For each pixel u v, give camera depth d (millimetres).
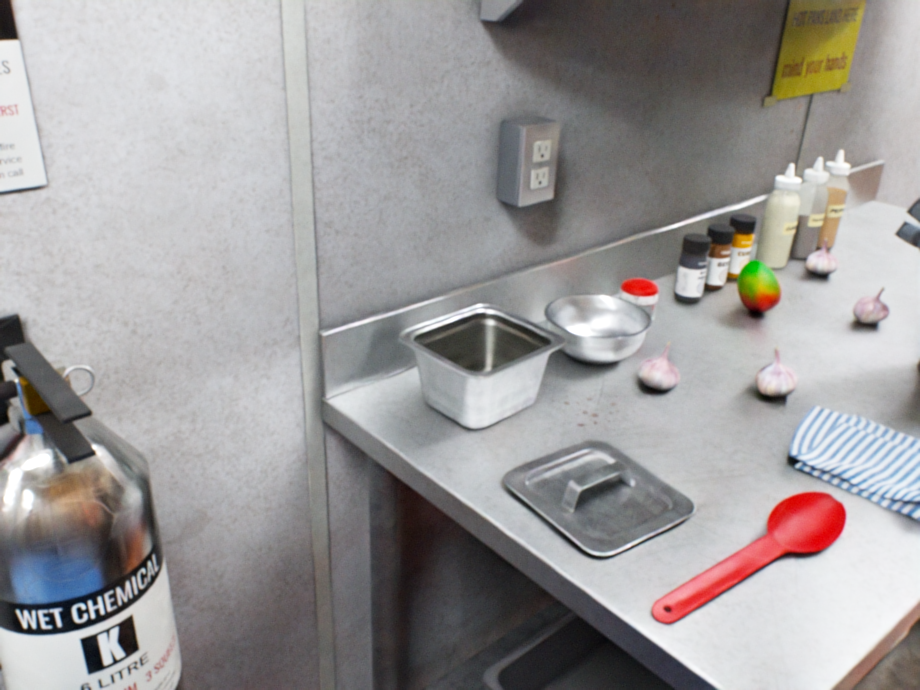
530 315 1358
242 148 940
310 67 958
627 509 942
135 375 958
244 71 908
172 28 842
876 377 1244
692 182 1554
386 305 1170
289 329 1076
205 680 1210
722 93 1510
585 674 1544
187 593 1128
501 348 1181
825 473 1015
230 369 1039
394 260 1148
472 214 1213
